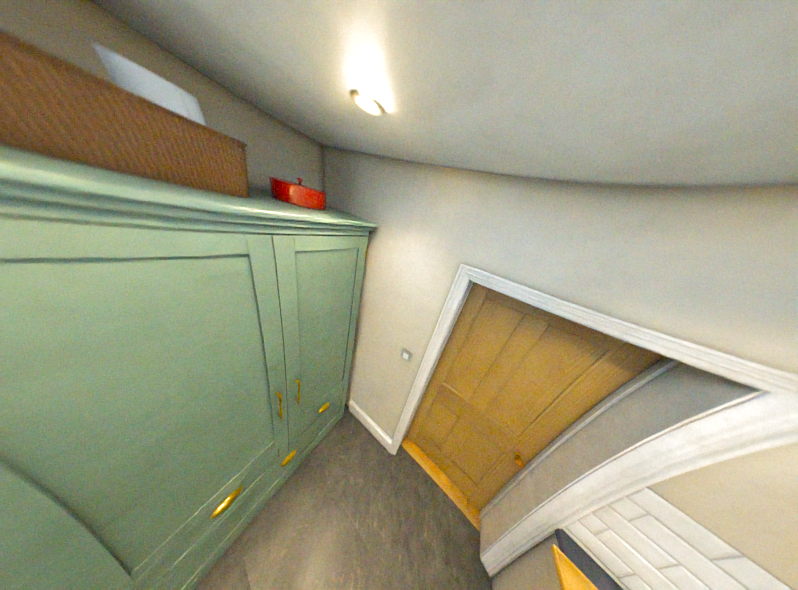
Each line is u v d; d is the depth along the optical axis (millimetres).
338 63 380
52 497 572
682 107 307
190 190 532
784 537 685
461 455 1556
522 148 481
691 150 399
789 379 570
